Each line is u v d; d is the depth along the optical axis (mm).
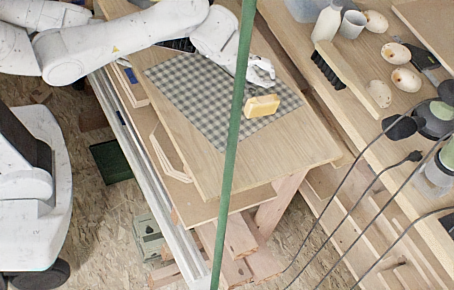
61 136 1886
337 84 1557
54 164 1865
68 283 1943
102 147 2309
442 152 1340
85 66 1183
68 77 1184
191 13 1210
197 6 1214
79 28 1179
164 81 1521
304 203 2380
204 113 1486
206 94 1528
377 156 1457
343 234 1944
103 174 2194
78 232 2064
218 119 1485
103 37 1175
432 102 1518
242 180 1385
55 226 1657
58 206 1753
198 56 1609
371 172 2145
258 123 1509
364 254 1915
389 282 1849
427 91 1661
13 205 1660
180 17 1205
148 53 1571
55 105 2384
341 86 1566
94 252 2032
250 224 1870
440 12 1861
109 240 2074
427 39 1753
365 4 1854
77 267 1984
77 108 2401
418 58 1713
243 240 1784
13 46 1057
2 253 1615
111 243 2068
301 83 2322
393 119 1447
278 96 1588
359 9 1810
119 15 1636
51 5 1422
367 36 1753
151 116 1770
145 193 1864
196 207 1609
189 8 1211
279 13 1719
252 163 1424
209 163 1393
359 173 2128
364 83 1616
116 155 2300
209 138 1439
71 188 1806
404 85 1598
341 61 1555
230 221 1815
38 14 1413
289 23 1701
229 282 1728
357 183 2096
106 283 1974
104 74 2110
